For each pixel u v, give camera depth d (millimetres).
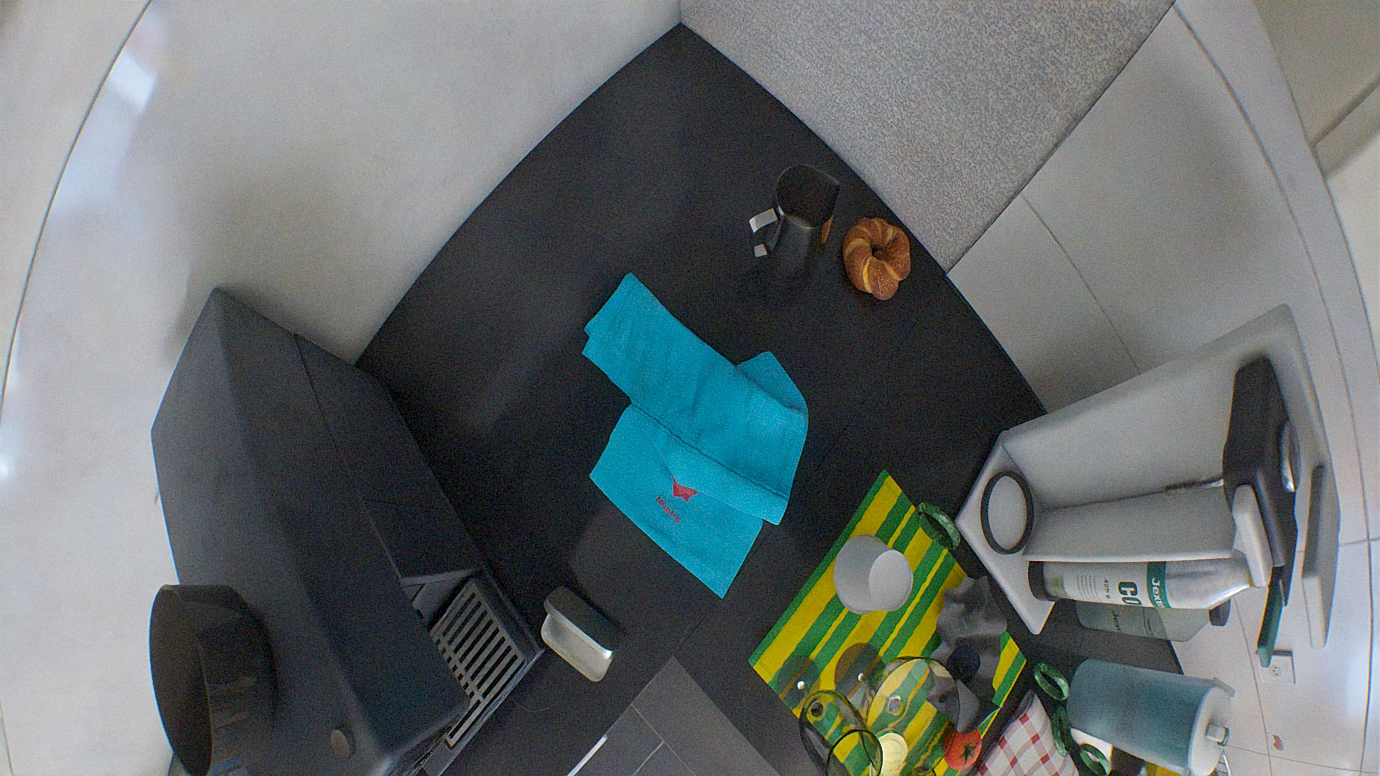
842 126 606
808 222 622
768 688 516
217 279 304
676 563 543
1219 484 196
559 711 507
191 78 173
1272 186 136
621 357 584
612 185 637
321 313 479
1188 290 274
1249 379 162
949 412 579
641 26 646
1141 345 365
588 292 605
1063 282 433
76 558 165
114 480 226
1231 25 110
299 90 291
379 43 340
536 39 513
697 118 661
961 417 578
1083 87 283
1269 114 112
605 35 604
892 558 453
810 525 552
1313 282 120
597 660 520
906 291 610
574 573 539
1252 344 161
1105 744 477
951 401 582
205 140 219
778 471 554
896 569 451
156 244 210
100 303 159
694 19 679
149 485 288
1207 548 218
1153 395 281
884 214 633
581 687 514
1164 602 279
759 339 594
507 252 617
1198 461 253
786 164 646
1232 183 178
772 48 602
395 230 521
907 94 477
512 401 578
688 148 649
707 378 569
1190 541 243
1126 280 347
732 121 660
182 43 146
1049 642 517
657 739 1306
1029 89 338
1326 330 115
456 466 561
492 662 470
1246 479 145
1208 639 398
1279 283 162
